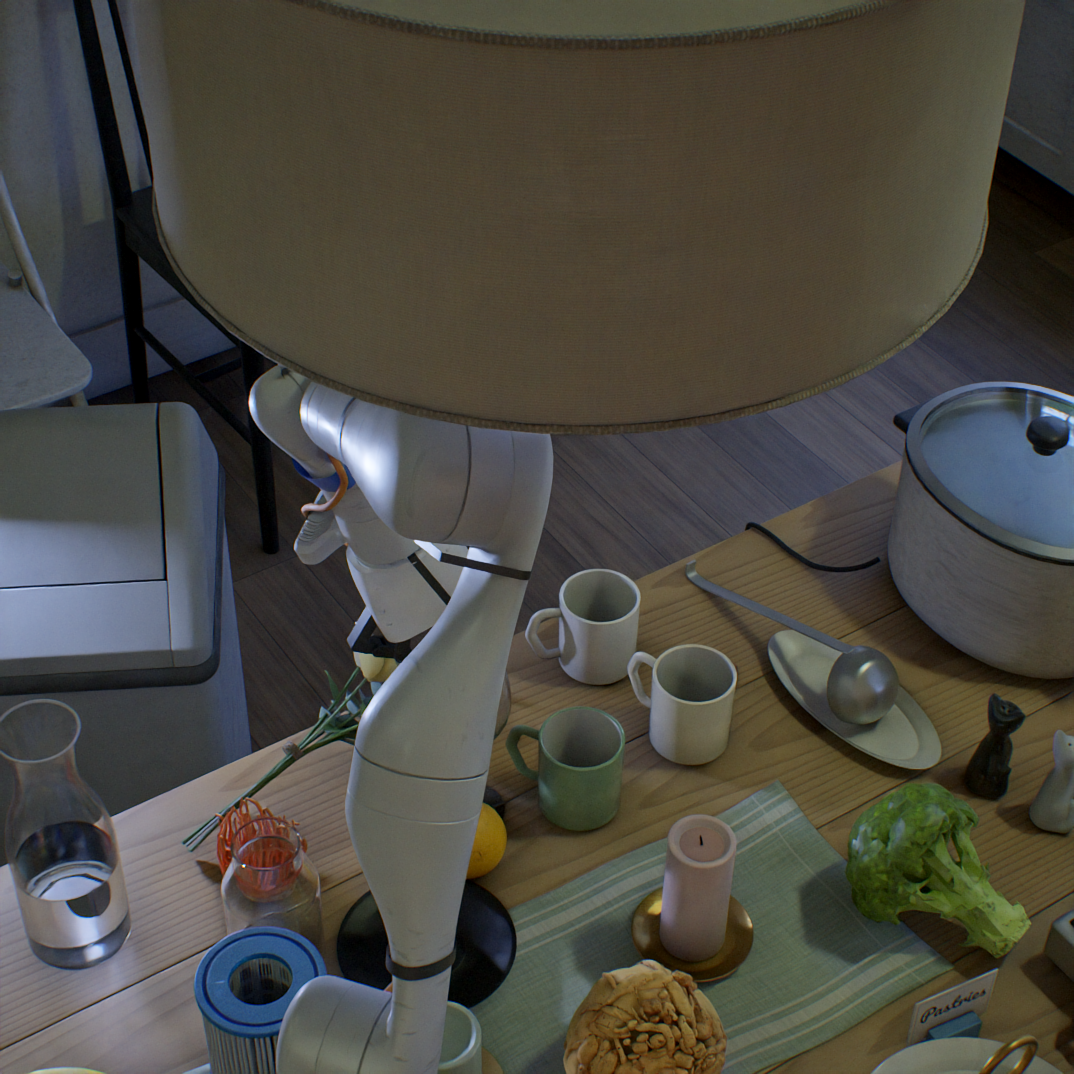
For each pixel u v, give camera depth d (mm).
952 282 1074
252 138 956
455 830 1380
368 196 936
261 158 960
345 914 1917
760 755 2068
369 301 976
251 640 3238
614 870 1957
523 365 975
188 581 2302
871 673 2053
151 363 3709
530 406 991
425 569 1754
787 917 1919
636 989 1697
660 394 989
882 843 1840
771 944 1896
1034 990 1864
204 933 1898
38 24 3209
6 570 2286
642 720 2101
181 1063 1796
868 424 3654
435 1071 1448
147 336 3472
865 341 1025
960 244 1060
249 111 947
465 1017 1724
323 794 2023
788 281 967
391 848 1372
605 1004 1702
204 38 945
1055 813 1979
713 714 2004
